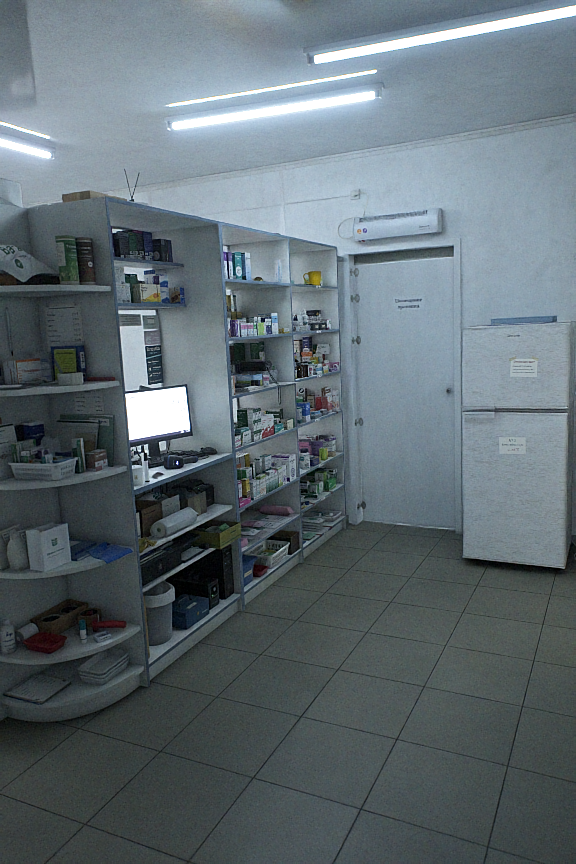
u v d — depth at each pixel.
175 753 2.554
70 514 3.065
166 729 2.708
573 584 3.945
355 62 3.175
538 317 4.214
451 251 4.738
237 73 3.239
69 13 2.573
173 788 2.363
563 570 4.163
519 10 2.697
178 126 3.842
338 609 3.746
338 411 4.983
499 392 4.041
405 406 5.045
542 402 3.946
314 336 5.040
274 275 4.233
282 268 4.202
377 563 4.423
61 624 2.952
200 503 3.526
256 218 5.249
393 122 4.162
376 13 2.687
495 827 2.119
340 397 5.031
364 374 5.143
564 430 3.922
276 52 3.014
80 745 2.635
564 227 4.329
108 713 2.842
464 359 4.099
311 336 5.039
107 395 2.855
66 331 2.893
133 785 2.389
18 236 2.836
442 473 5.007
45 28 2.689
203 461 3.448
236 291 4.369
